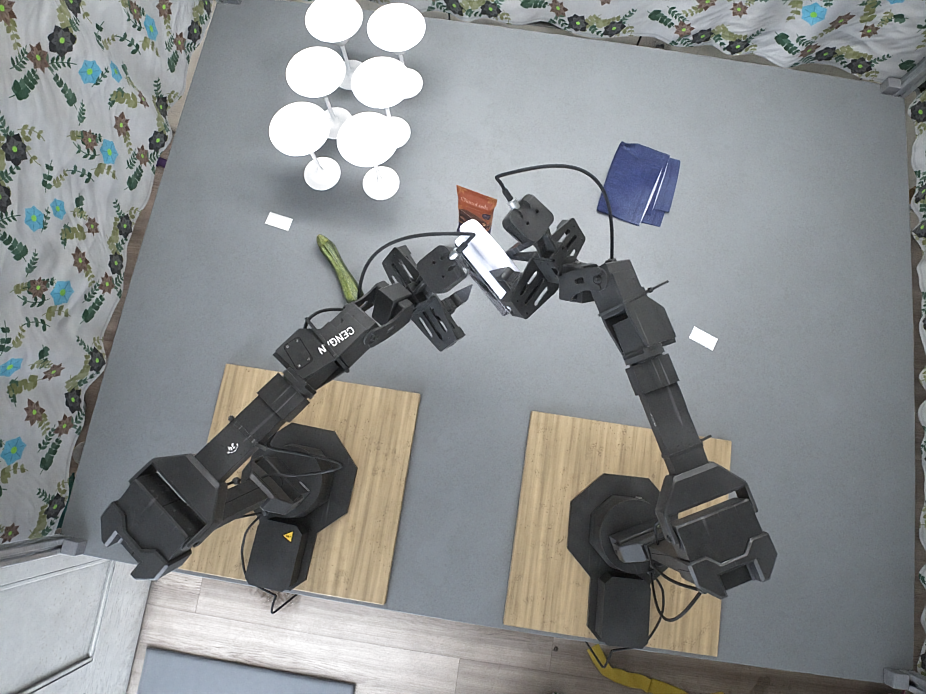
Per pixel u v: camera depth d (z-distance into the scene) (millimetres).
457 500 1007
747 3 1080
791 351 1066
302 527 952
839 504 1005
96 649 1518
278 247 1109
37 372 911
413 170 1145
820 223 1123
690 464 576
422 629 1751
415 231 1116
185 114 1173
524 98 1181
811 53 1168
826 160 1153
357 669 1726
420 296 663
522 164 1148
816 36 1109
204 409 1040
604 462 1006
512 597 957
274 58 1202
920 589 1775
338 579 963
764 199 1133
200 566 966
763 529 996
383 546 975
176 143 1158
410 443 1012
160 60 1087
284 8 1230
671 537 564
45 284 897
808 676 1721
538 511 988
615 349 1066
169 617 1755
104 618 1539
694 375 1056
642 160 1139
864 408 1043
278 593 1772
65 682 1400
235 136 1161
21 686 1258
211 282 1093
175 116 2012
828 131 1168
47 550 934
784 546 990
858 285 1095
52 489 967
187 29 1160
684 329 1075
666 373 588
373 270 1099
